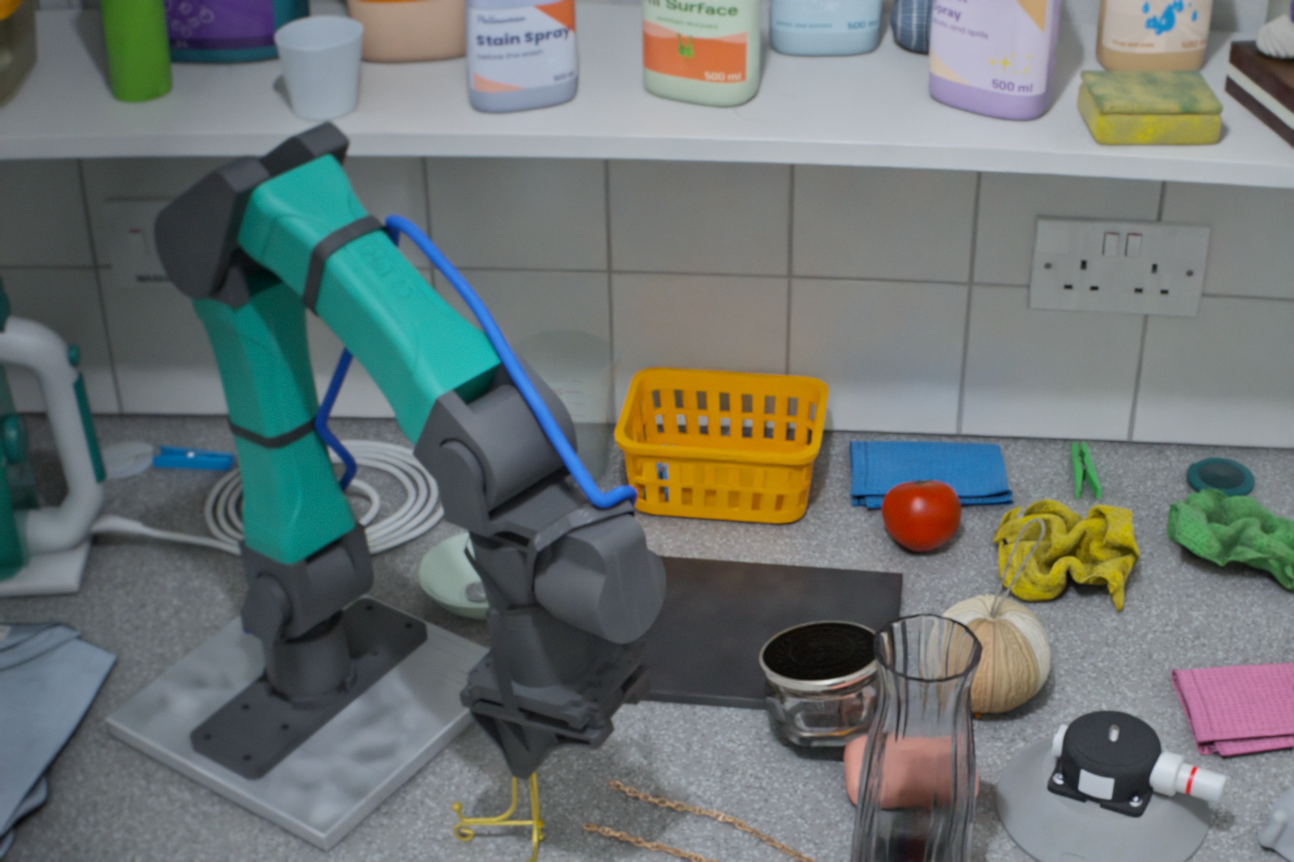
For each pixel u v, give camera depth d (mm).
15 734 1418
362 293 1164
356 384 1773
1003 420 1821
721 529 1697
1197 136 1401
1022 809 1435
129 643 1531
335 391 1293
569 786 1442
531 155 1371
